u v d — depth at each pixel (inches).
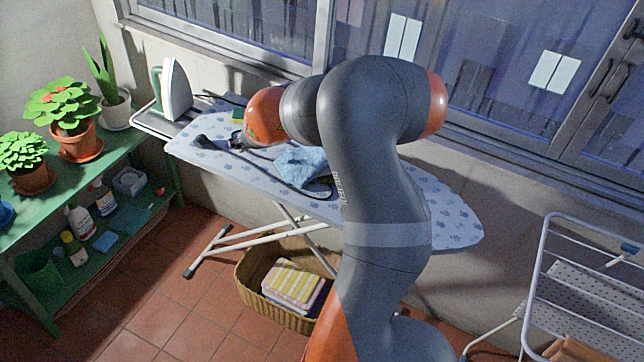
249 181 54.56
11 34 60.39
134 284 81.65
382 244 25.29
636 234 52.87
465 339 80.15
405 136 26.77
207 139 57.57
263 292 80.31
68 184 65.76
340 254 83.30
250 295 76.02
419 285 78.47
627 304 49.01
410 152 60.26
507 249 63.65
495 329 71.51
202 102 65.67
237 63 64.74
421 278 76.93
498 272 67.47
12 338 73.41
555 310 54.58
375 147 24.78
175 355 73.87
